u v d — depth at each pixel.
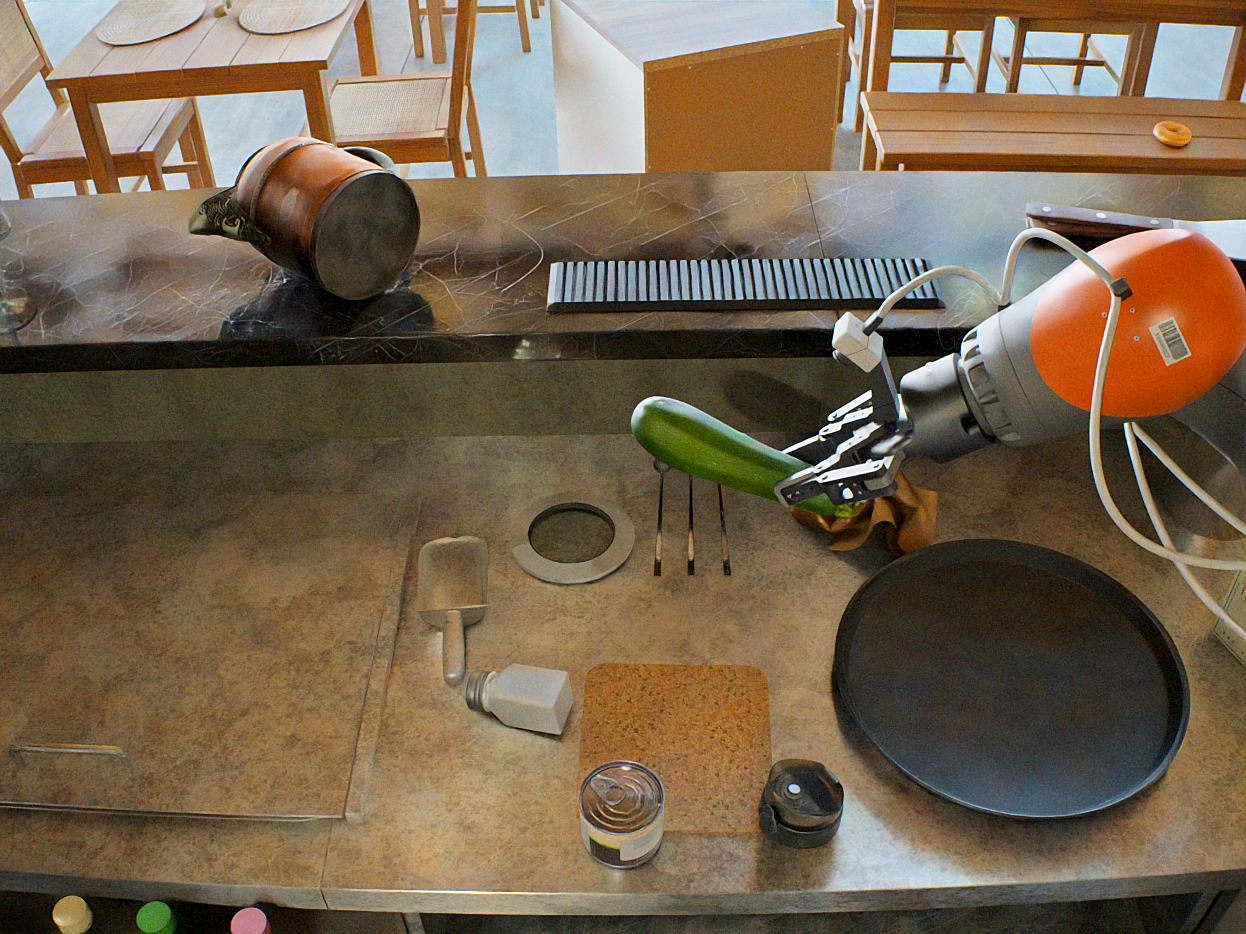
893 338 1.320
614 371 1.441
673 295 1.359
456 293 1.391
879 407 0.918
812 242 1.452
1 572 1.339
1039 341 0.830
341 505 1.409
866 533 1.302
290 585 1.314
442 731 1.170
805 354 1.337
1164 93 4.337
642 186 1.570
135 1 3.273
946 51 4.308
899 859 1.045
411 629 1.272
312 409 1.487
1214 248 0.778
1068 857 1.035
